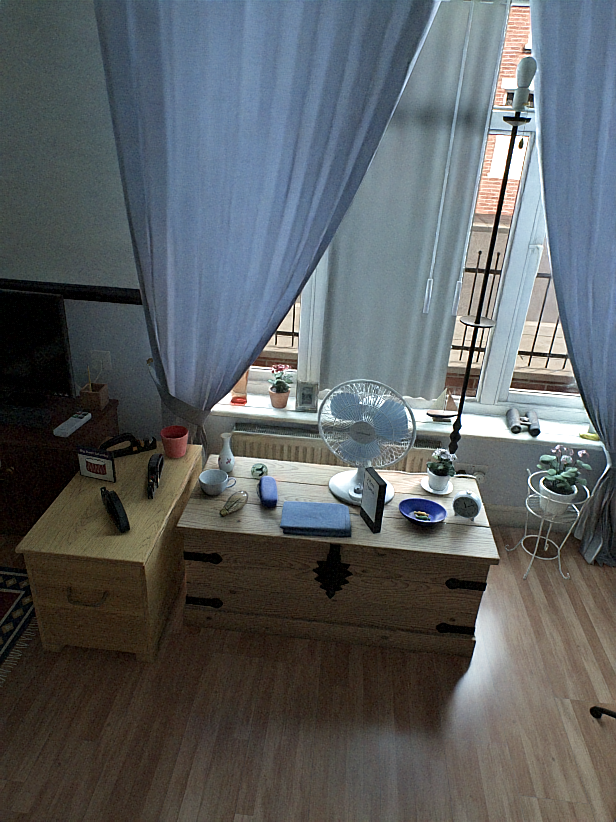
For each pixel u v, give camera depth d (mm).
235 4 1774
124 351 2508
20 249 2350
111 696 1820
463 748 1731
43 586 1824
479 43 2005
